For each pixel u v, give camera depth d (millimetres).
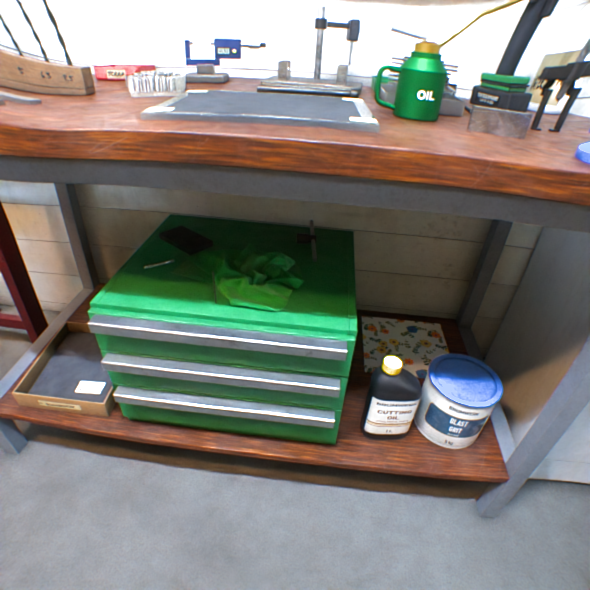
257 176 522
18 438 1050
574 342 927
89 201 1271
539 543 942
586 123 754
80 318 1258
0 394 982
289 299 782
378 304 1408
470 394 875
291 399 819
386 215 1203
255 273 800
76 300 1337
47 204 1290
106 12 944
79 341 1138
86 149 476
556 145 556
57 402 936
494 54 913
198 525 949
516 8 868
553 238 1062
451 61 932
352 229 1242
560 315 1000
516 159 451
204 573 857
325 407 828
